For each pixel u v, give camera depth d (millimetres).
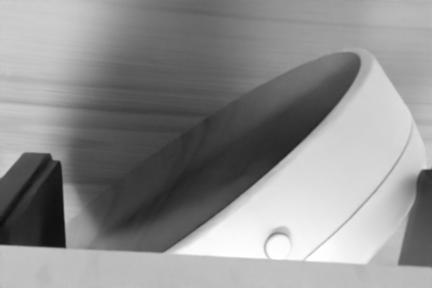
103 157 209
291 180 111
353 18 198
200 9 196
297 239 112
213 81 202
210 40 199
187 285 59
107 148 208
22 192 117
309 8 197
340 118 116
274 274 61
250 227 111
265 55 200
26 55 198
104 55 199
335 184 114
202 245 110
